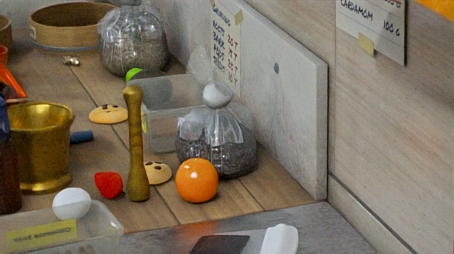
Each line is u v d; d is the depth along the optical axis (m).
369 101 1.605
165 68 2.334
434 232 1.478
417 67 1.462
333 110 1.724
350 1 1.610
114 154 1.956
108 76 2.300
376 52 1.565
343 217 1.743
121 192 1.803
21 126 1.868
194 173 1.758
